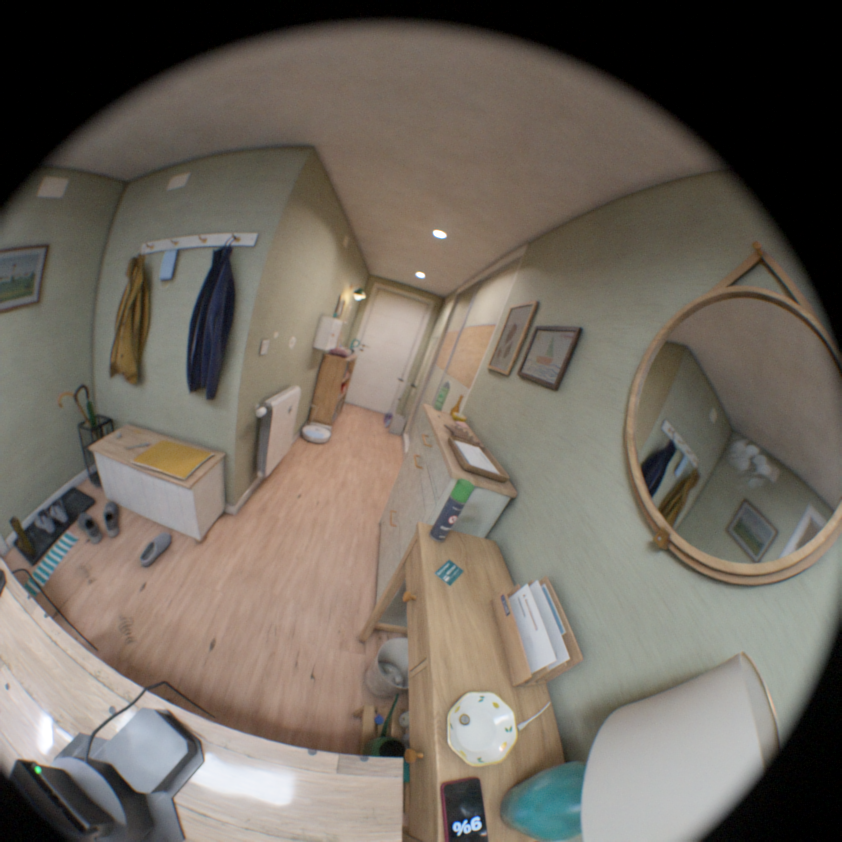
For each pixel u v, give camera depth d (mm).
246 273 889
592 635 400
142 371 1105
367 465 2798
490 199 735
